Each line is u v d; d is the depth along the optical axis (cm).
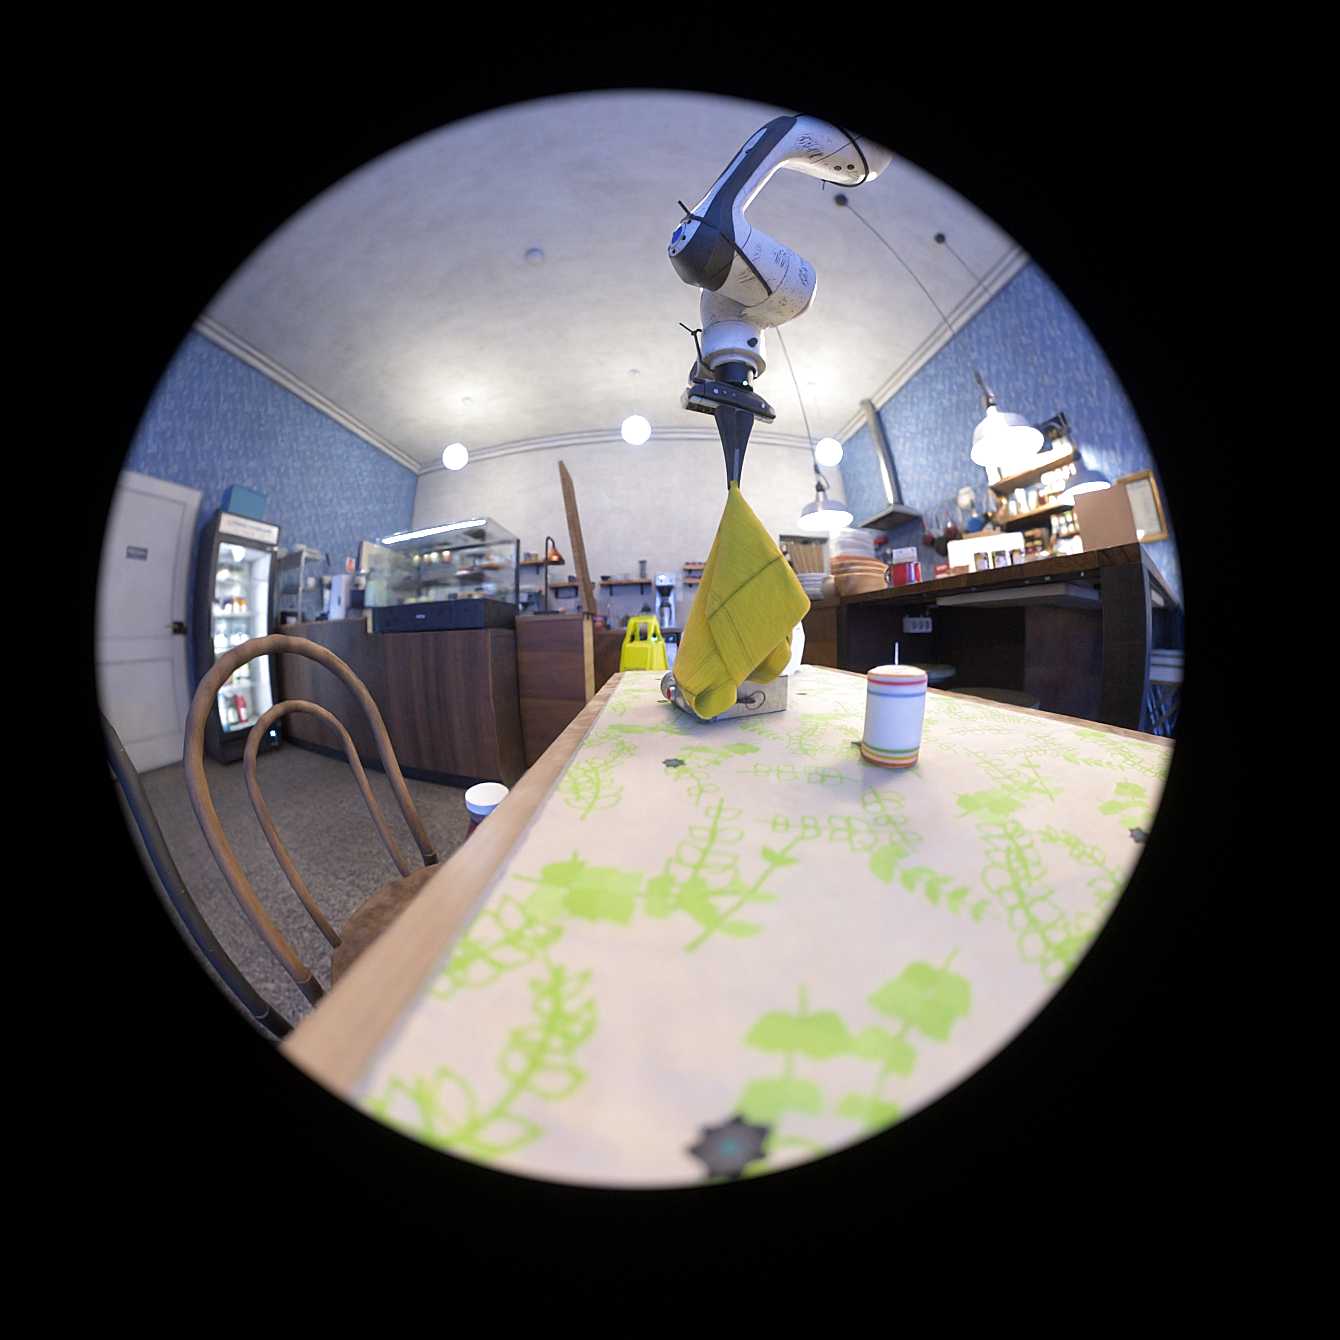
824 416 299.9
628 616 355.9
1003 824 7.9
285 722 155.4
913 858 8.9
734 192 10.0
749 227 13.5
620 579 376.3
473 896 9.3
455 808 128.5
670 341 214.0
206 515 87.8
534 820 15.7
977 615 79.8
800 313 22.4
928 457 199.0
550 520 377.7
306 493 195.7
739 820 15.4
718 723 34.8
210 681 14.5
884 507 284.0
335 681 151.7
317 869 60.1
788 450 365.5
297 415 154.0
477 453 371.5
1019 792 9.3
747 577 29.9
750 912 8.7
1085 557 17.7
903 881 7.9
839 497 364.4
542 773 22.5
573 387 274.9
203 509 83.4
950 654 95.2
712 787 19.7
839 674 64.0
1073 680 55.6
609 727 34.8
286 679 154.3
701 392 30.0
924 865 8.2
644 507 373.7
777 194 59.1
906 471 235.0
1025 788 9.3
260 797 17.6
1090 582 22.8
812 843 12.2
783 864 11.2
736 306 24.9
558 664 182.0
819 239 85.1
